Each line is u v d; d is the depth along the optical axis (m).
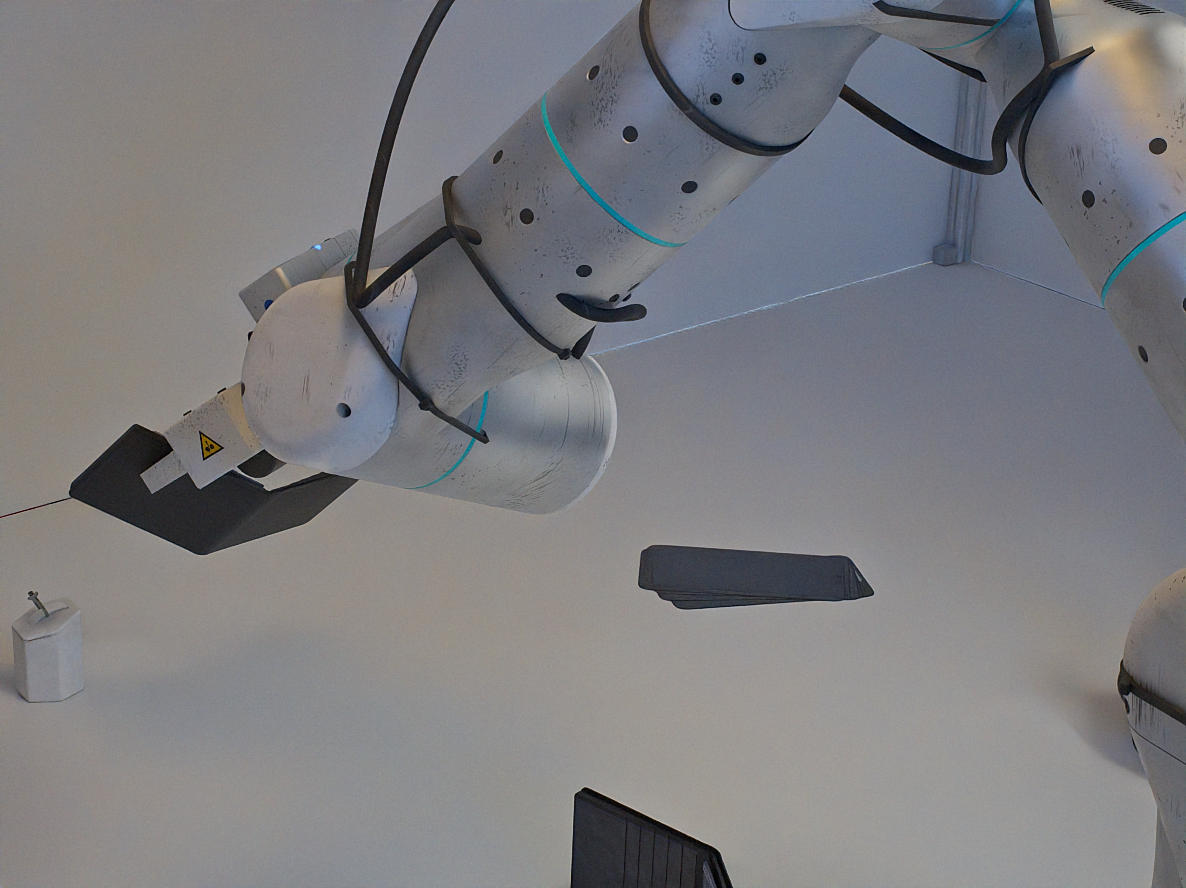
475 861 1.600
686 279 2.459
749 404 2.310
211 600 1.915
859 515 2.099
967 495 2.144
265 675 1.811
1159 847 1.100
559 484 1.450
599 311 1.302
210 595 1.922
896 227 2.638
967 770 1.726
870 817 1.666
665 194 1.256
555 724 1.763
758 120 1.232
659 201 1.259
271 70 2.066
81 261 2.007
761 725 1.772
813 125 1.255
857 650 1.880
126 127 1.994
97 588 1.926
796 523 2.080
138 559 1.974
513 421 1.400
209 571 1.959
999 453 2.229
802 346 2.450
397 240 1.337
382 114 2.155
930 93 2.605
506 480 1.422
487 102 2.226
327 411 1.323
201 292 2.092
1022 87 1.187
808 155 2.516
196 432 1.549
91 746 1.711
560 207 1.267
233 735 1.732
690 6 1.223
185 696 1.779
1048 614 1.946
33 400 2.019
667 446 2.215
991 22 1.205
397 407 1.334
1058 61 1.161
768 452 2.212
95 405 2.059
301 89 2.092
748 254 2.505
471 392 1.333
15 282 1.974
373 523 2.050
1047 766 1.735
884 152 2.588
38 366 2.012
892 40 2.542
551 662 1.845
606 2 2.278
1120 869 1.619
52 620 1.753
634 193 1.256
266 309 1.515
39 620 1.756
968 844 1.640
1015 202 2.637
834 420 2.283
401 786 1.680
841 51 1.208
